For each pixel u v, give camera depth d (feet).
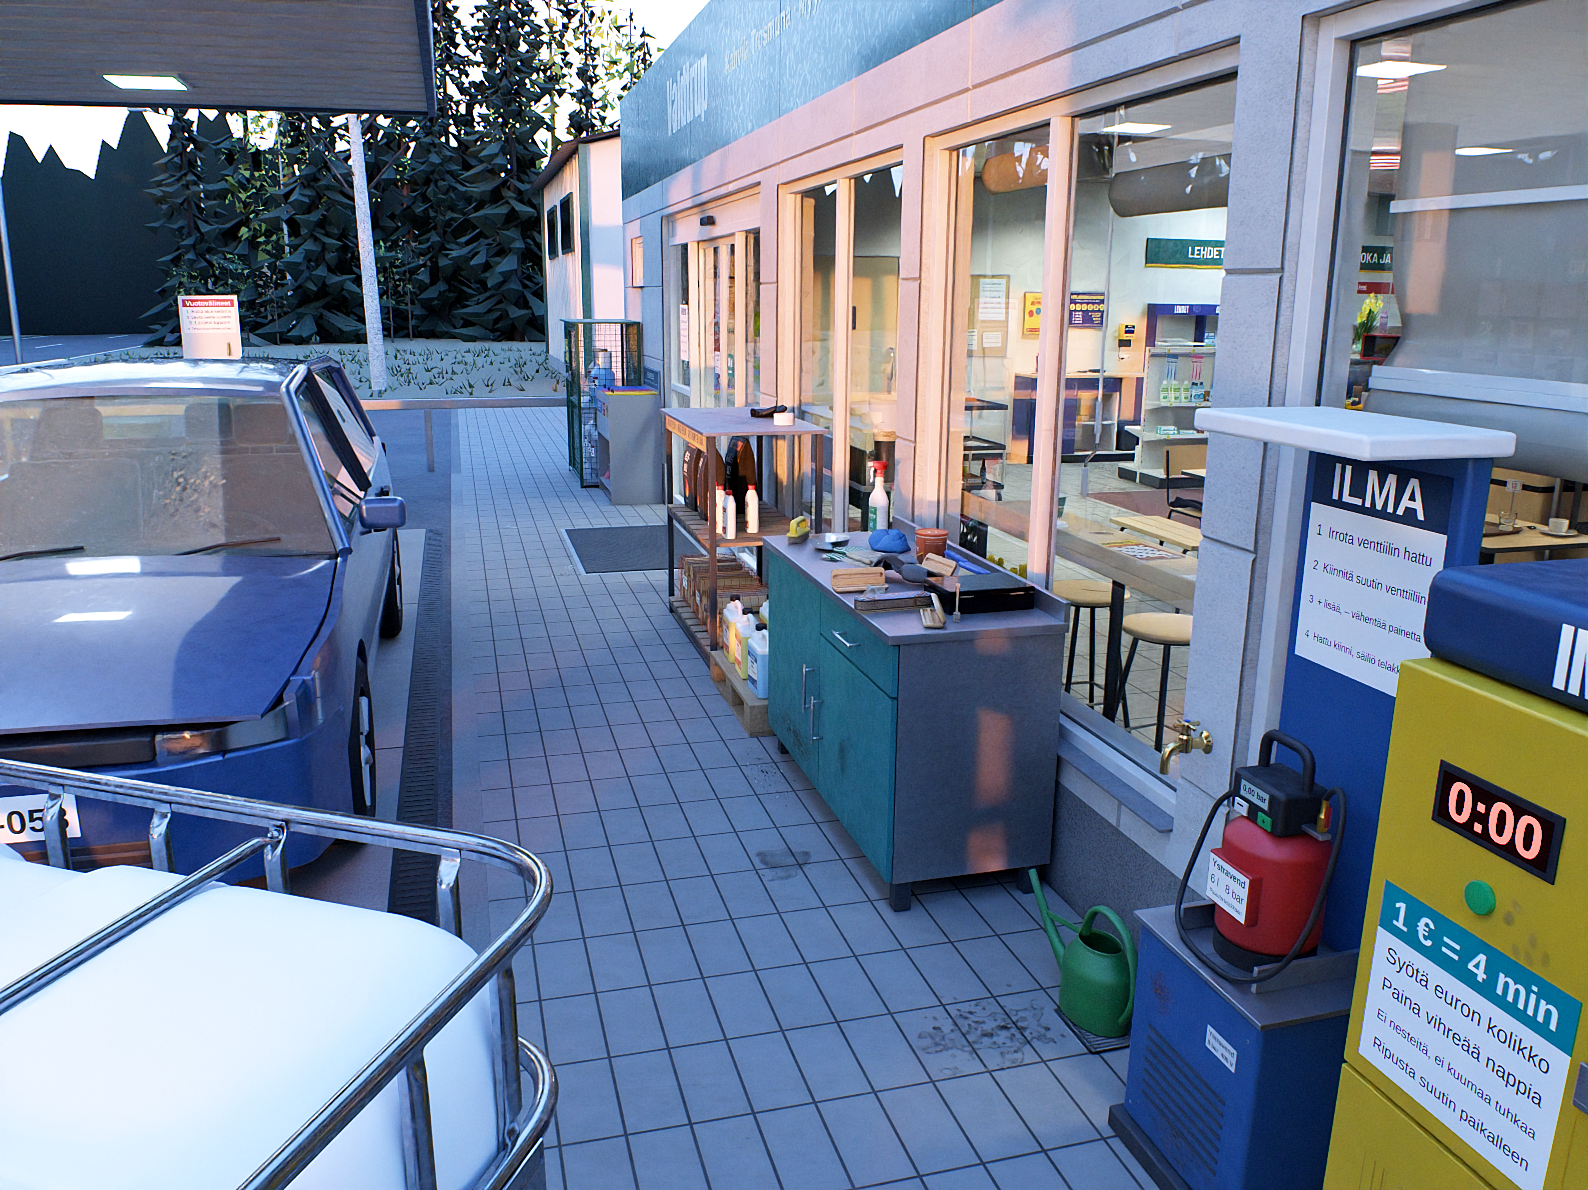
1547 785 4.238
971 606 11.290
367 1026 3.305
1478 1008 4.587
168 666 10.249
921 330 14.519
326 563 12.557
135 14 19.039
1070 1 10.523
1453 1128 4.733
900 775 11.001
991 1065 9.110
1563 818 4.169
